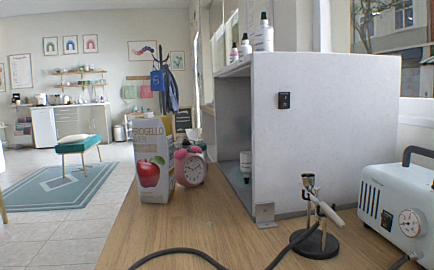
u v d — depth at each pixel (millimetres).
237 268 331
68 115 5012
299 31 941
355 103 442
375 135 462
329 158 451
